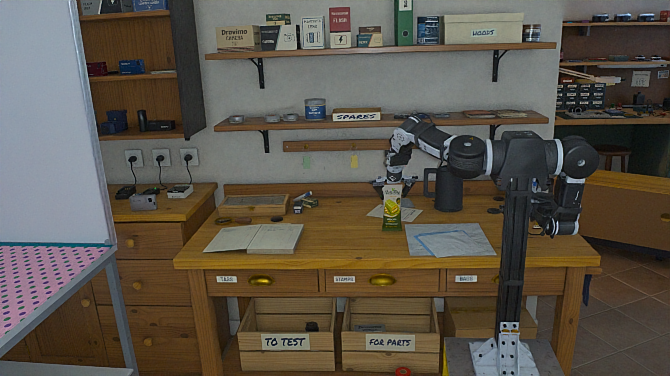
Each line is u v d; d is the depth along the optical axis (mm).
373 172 2342
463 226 1953
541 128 2225
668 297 2817
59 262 1760
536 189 1635
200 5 2165
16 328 1367
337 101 2253
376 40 2016
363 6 2121
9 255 1833
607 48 4062
